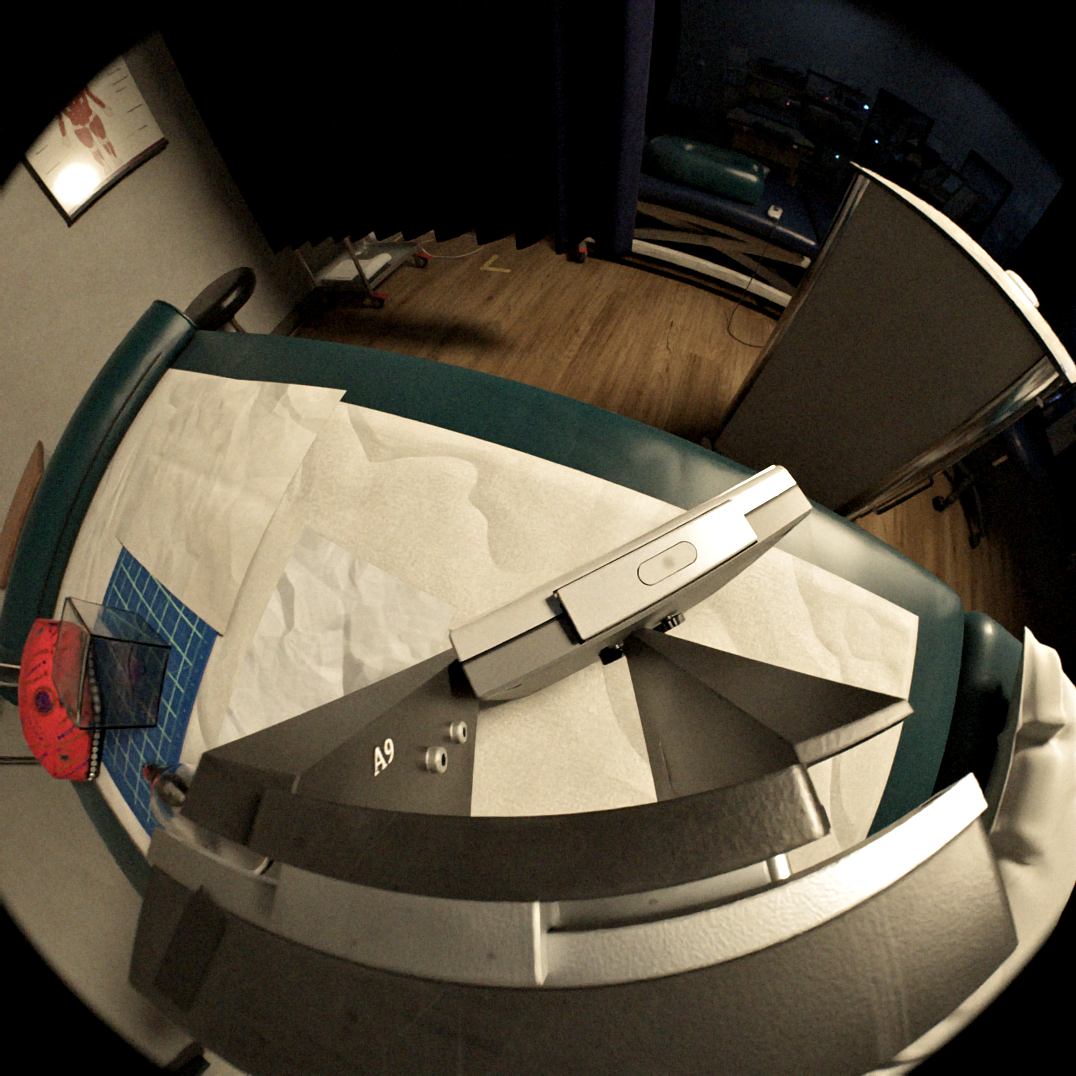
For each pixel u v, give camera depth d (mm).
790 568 195
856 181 216
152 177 331
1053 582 728
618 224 623
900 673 166
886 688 164
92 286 386
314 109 391
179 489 235
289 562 209
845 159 2167
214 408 267
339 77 309
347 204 725
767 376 637
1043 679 90
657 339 1188
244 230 812
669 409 1083
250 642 194
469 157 525
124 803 144
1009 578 796
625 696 178
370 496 222
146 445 267
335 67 276
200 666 186
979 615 183
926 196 1332
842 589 188
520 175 553
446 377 255
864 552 197
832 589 189
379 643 191
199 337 333
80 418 216
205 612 198
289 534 216
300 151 516
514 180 560
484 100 395
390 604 198
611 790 162
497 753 171
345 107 398
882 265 271
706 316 1235
